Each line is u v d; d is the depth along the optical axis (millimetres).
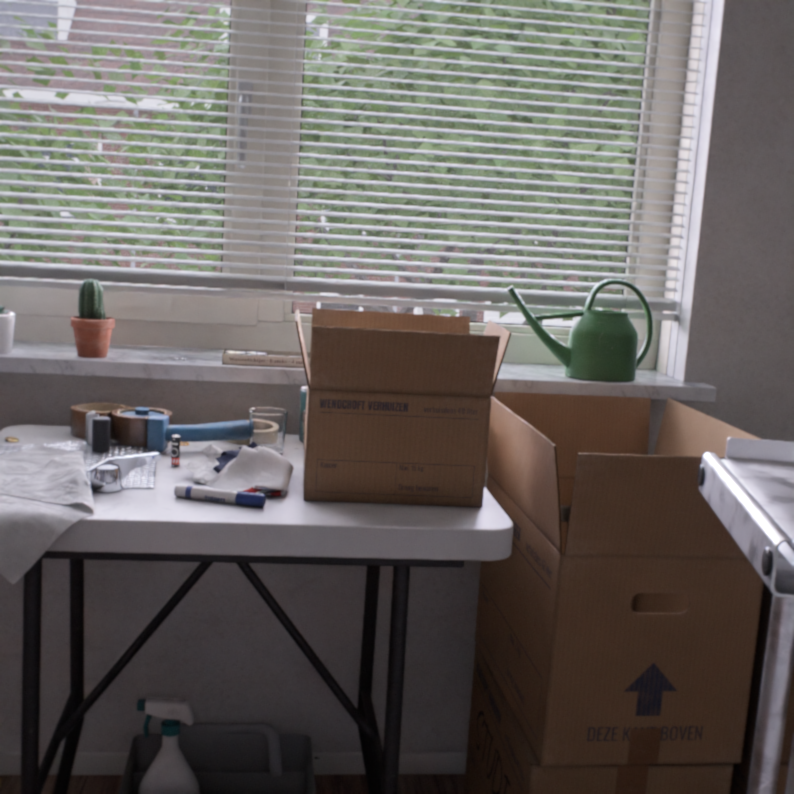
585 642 1557
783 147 2052
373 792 2021
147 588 2054
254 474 1557
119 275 2003
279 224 2022
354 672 2135
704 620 1577
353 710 1751
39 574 1474
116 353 2010
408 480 1513
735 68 2014
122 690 2084
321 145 2010
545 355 2239
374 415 1493
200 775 1937
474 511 1509
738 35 2004
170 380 1990
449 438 1508
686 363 2104
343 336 1435
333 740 2155
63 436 1822
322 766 2154
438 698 2167
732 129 2034
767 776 986
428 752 2184
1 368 1892
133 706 2092
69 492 1437
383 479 1510
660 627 1569
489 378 1485
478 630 2019
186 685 2098
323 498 1507
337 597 2103
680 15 2149
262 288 2042
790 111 2041
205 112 1979
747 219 2068
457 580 2127
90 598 2044
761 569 791
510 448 1777
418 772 2181
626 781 1611
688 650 1583
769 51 2016
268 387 2014
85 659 2064
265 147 2097
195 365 1932
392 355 1456
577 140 2068
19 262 1996
